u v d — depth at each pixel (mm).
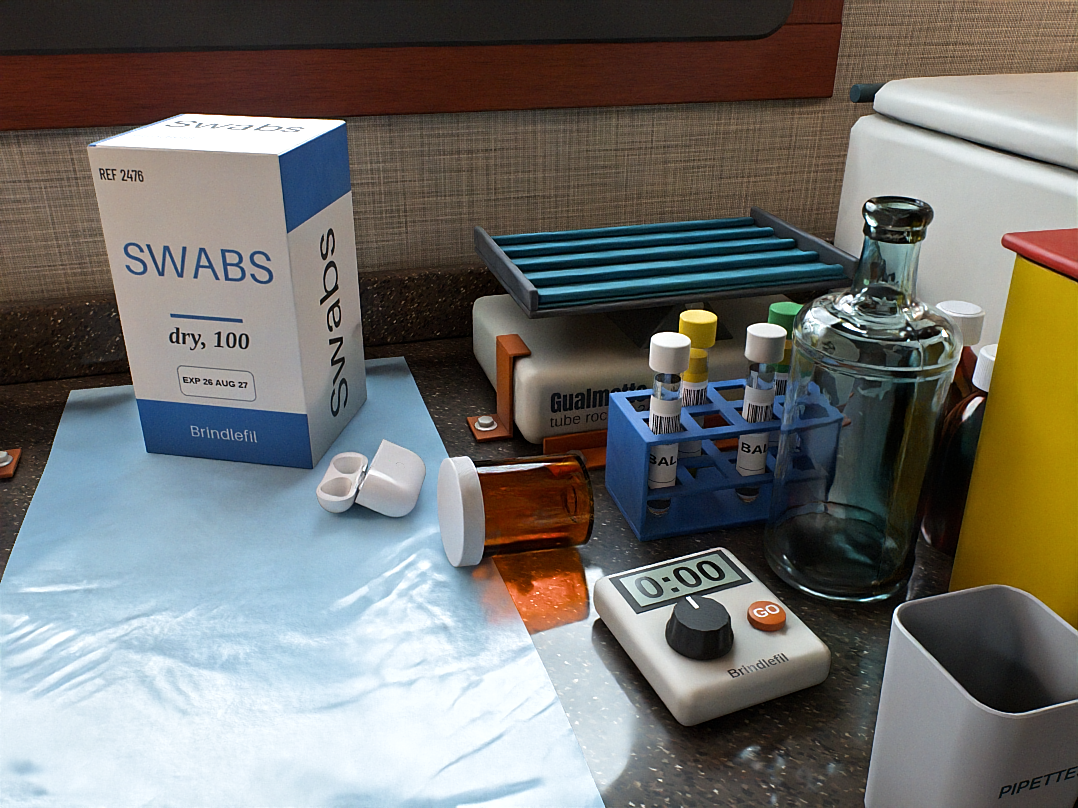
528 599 469
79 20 608
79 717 394
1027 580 409
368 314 738
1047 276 377
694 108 766
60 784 363
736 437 567
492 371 653
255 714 397
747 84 765
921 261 650
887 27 786
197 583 476
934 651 337
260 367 550
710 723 396
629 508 524
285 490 556
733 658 400
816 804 360
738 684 390
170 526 521
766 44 755
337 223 580
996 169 577
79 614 454
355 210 721
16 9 596
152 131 542
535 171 750
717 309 672
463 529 458
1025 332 392
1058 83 675
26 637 438
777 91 775
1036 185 549
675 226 702
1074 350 368
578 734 390
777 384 538
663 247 669
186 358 556
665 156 777
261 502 544
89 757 375
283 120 578
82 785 362
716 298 589
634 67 732
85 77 626
